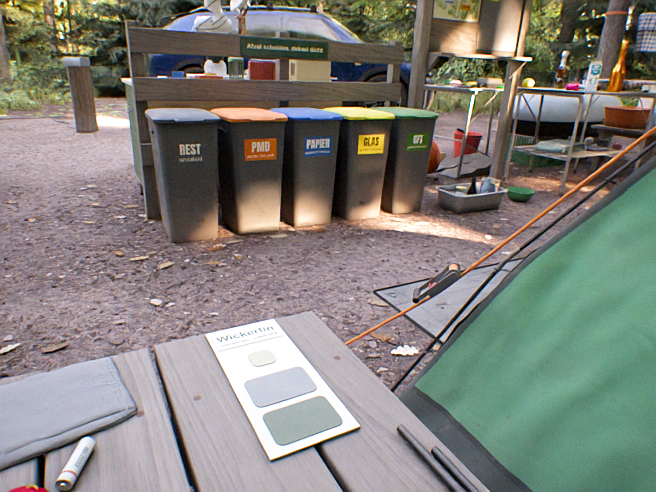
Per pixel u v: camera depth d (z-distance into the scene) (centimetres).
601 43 581.9
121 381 52.8
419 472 43.2
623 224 78.1
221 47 236.2
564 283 83.3
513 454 82.9
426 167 274.9
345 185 254.7
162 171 205.4
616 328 74.6
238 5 268.9
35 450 43.1
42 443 43.9
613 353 74.1
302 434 46.4
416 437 47.3
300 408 49.9
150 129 209.9
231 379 54.2
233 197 228.3
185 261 199.6
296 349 60.4
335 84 272.9
